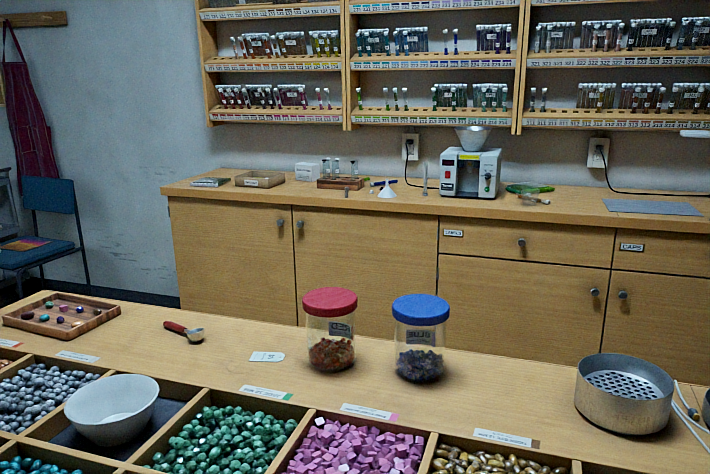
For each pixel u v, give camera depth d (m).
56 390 0.956
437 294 2.229
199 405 0.907
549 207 2.045
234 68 2.602
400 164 2.624
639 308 1.989
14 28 3.121
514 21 2.272
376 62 2.373
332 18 2.509
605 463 0.743
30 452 0.806
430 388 0.921
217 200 2.438
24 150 3.290
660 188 2.293
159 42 2.849
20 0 3.052
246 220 2.419
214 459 0.778
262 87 2.616
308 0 2.420
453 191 2.198
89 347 1.074
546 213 1.981
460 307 2.213
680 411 0.846
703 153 2.205
